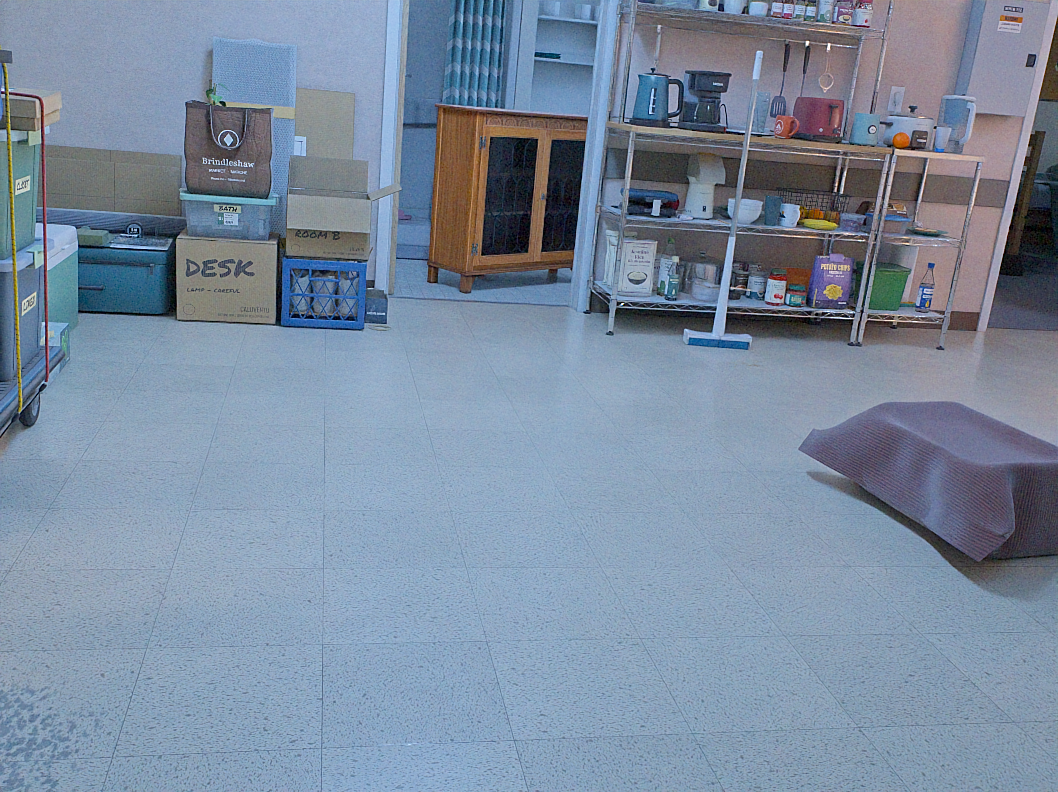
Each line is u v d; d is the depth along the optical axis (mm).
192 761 1531
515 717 1710
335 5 4346
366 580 2124
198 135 3906
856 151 4486
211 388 3268
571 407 3426
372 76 4458
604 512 2587
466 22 6181
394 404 3282
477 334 4305
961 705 1875
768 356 4404
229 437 2858
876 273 4757
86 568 2067
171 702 1665
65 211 4221
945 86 4966
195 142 3910
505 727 1681
